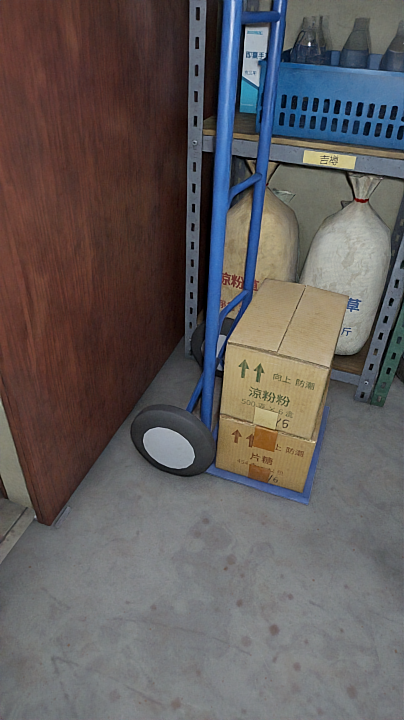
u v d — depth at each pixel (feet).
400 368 4.734
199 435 3.348
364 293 4.013
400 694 2.596
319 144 3.372
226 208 2.566
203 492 3.613
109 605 2.928
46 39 2.166
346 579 3.108
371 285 3.984
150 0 2.925
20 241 2.327
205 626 2.849
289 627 2.860
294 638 2.811
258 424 3.366
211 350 3.114
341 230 3.929
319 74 3.205
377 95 3.160
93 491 3.587
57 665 2.656
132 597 2.972
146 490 3.610
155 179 3.590
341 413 4.343
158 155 3.542
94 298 3.143
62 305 2.806
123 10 2.681
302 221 5.111
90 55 2.497
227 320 4.289
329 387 4.625
